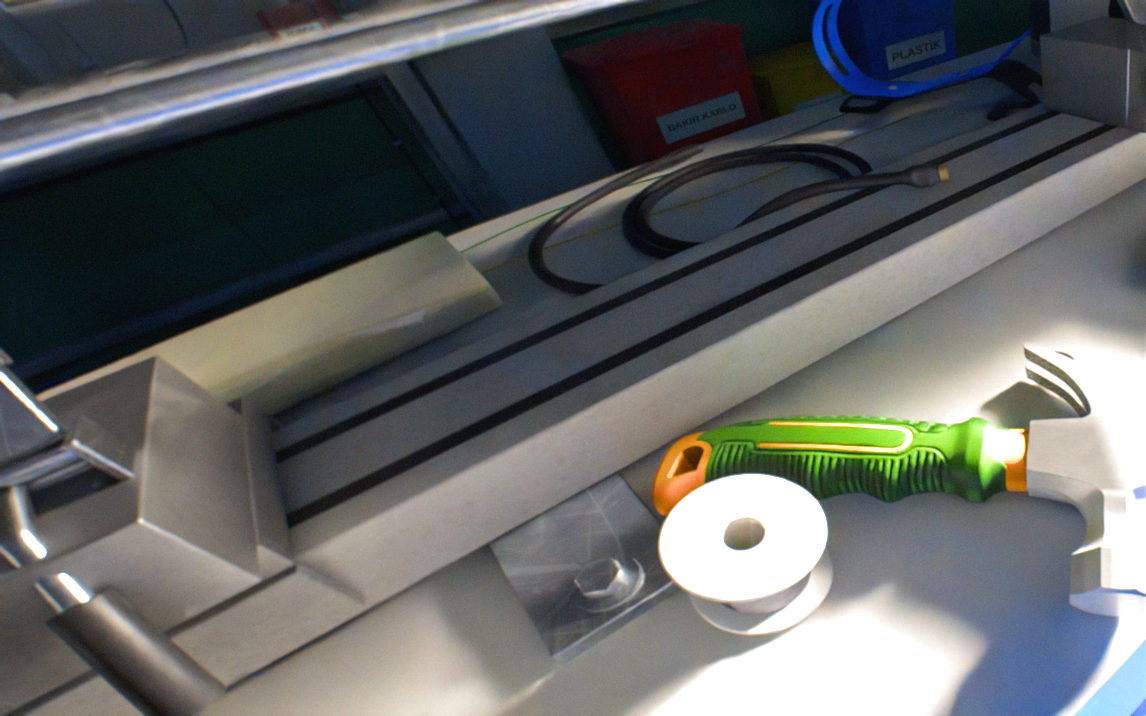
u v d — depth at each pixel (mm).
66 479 140
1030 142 387
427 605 206
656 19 2148
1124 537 196
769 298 275
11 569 118
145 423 156
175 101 89
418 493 196
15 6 849
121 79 1142
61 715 139
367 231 1843
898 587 207
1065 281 343
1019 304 330
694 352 248
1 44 912
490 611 204
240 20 1517
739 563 175
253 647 168
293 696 179
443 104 1524
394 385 241
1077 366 259
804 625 198
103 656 120
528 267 393
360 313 294
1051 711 171
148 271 1517
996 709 173
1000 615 197
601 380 238
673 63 1699
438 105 1787
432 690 181
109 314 1493
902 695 178
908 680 181
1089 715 140
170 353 267
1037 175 351
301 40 1241
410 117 1718
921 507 234
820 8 514
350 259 1841
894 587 208
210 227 1575
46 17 1177
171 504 142
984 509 231
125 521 128
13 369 1336
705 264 300
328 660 189
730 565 174
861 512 233
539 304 358
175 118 91
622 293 285
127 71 1216
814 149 496
